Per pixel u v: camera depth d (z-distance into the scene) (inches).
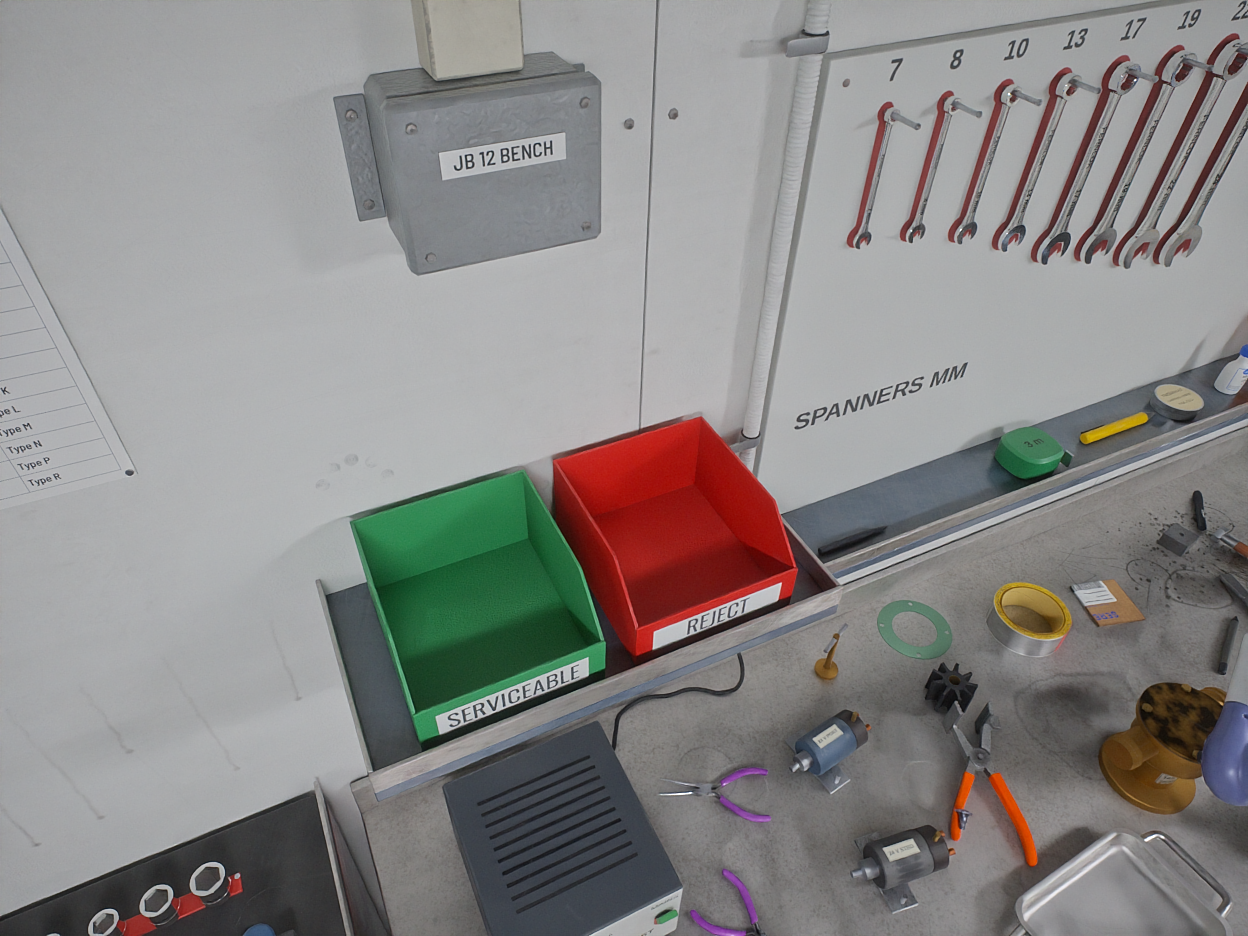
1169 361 50.74
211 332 24.89
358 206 24.28
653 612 32.77
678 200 29.16
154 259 22.96
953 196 33.86
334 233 24.63
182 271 23.47
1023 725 47.65
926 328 38.48
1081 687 49.54
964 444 46.45
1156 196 39.18
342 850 41.94
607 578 31.17
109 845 37.33
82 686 31.10
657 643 30.77
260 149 22.39
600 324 31.03
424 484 32.17
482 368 29.95
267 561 31.19
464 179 22.13
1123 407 49.57
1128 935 39.53
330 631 30.91
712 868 41.60
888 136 29.97
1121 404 49.78
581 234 24.72
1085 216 38.40
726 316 33.61
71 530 26.96
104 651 30.54
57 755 32.69
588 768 39.84
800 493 42.45
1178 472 62.49
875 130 30.04
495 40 21.68
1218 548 57.86
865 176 31.18
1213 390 50.88
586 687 29.27
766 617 31.60
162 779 36.15
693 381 35.11
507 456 33.13
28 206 20.96
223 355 25.49
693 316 32.83
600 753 40.44
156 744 34.67
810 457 40.87
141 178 21.62
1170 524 59.49
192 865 38.34
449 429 31.02
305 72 21.73
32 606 28.08
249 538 30.18
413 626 32.16
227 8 20.19
